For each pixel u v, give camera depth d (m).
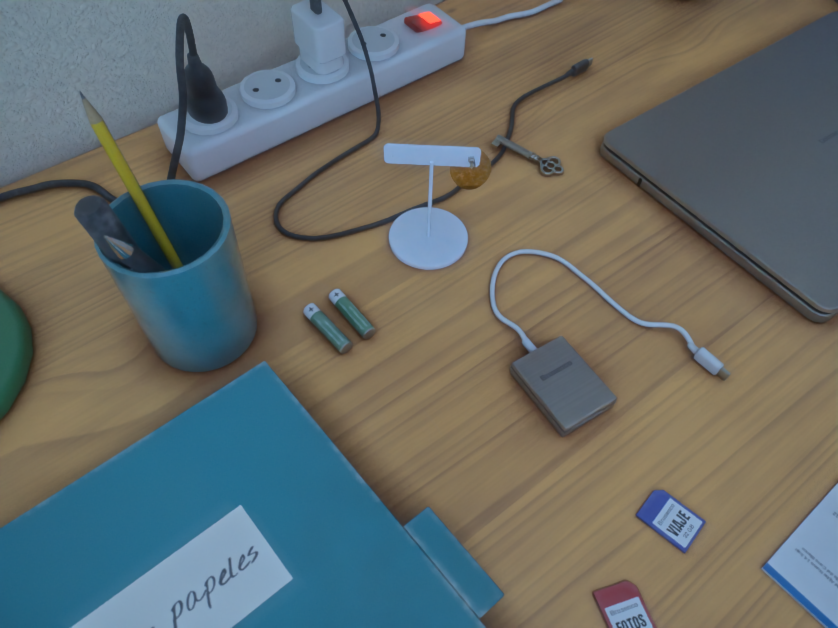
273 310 0.488
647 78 0.649
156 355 0.465
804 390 0.460
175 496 0.381
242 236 0.527
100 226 0.353
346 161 0.576
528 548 0.396
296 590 0.354
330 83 0.581
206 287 0.392
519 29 0.690
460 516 0.406
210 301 0.403
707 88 0.613
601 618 0.376
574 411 0.433
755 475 0.425
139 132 0.591
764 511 0.412
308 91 0.574
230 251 0.398
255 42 0.632
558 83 0.642
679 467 0.427
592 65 0.658
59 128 0.570
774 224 0.521
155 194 0.413
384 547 0.368
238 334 0.445
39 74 0.532
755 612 0.380
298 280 0.504
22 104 0.539
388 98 0.624
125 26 0.549
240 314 0.436
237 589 0.354
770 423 0.446
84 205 0.350
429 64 0.632
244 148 0.560
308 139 0.591
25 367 0.450
